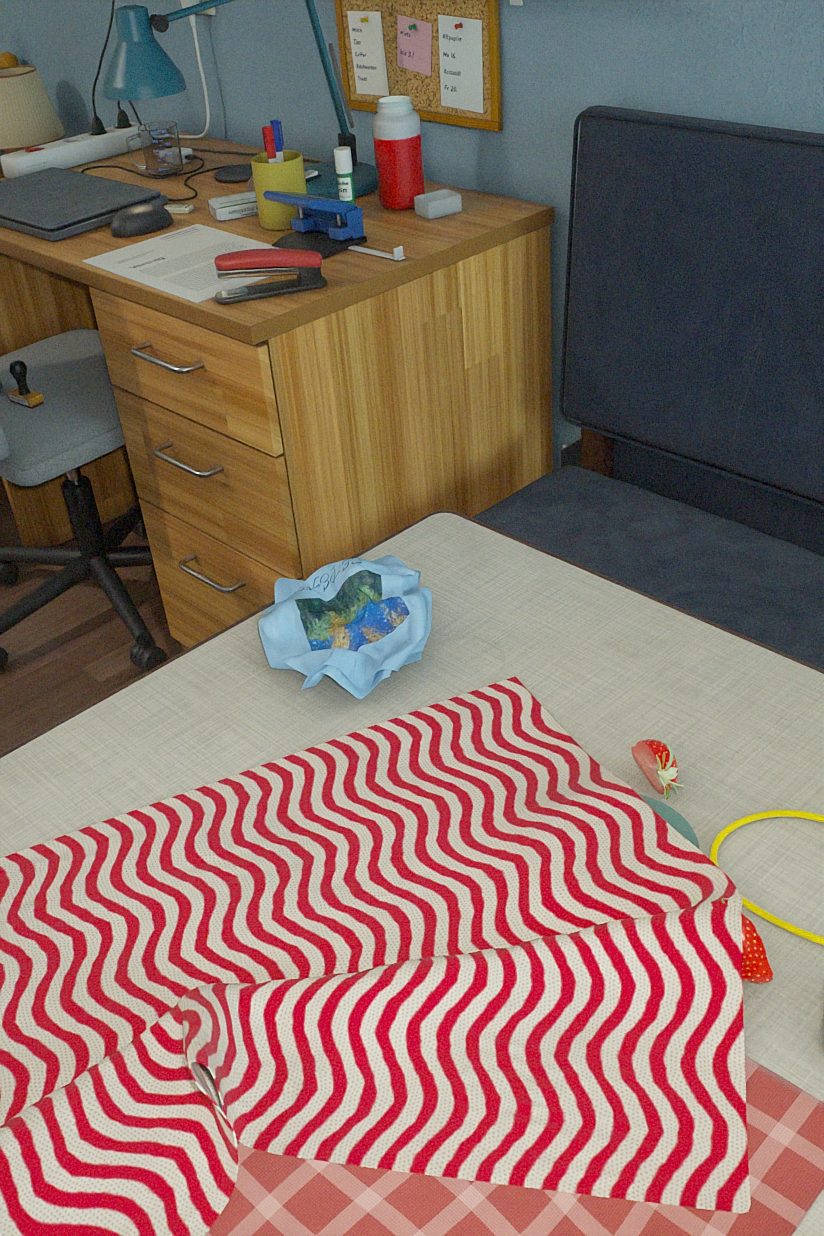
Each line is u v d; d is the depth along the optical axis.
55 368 2.182
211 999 0.638
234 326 1.541
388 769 0.815
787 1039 0.624
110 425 1.987
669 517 1.650
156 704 0.896
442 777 0.805
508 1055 0.626
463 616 0.959
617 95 1.680
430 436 1.832
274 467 1.642
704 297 1.568
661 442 1.722
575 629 0.933
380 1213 0.564
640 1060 0.618
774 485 1.632
